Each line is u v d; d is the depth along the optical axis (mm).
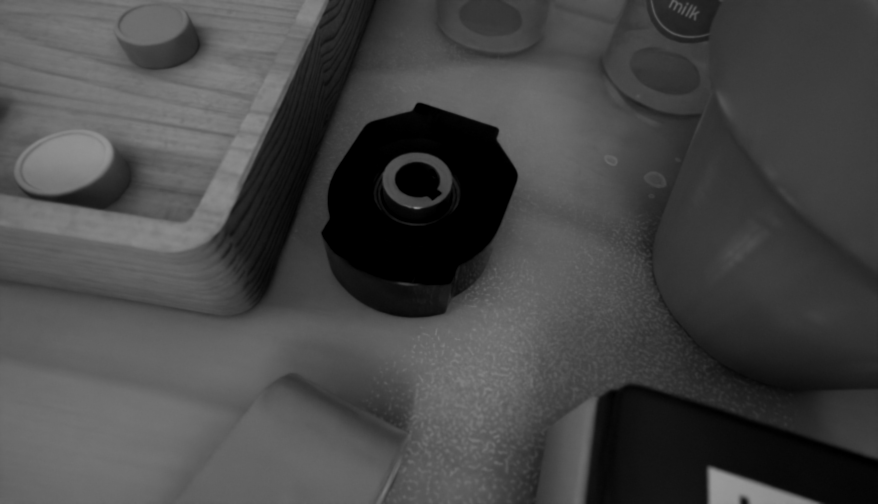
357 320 179
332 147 221
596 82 258
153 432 155
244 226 143
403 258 162
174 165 199
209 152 204
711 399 173
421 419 162
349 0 213
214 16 251
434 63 256
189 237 124
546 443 153
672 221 170
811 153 92
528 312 185
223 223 128
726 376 178
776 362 152
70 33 236
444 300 171
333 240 163
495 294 188
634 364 178
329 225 166
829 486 96
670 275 177
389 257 161
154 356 167
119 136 205
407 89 245
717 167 132
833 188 91
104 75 223
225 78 227
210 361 168
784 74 94
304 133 186
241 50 238
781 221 113
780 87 96
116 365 165
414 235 163
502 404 167
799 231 110
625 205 216
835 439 169
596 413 116
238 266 147
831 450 100
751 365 164
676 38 212
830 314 118
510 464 157
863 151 84
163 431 155
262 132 145
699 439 99
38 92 215
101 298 177
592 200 216
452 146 189
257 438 118
